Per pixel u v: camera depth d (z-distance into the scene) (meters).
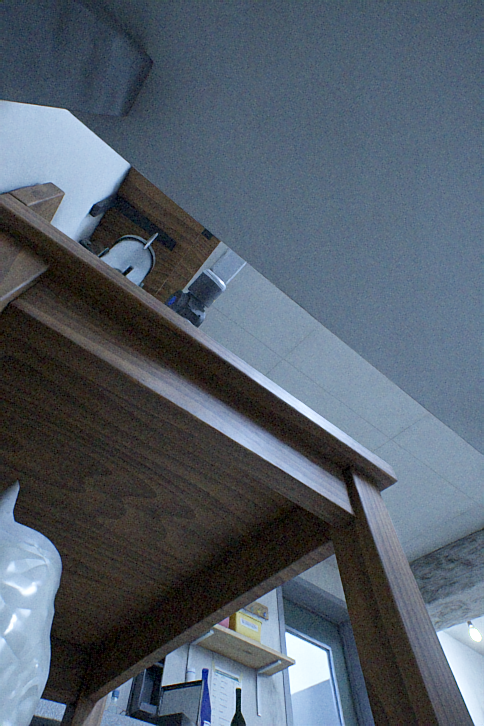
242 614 2.114
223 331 2.039
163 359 0.376
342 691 2.736
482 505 2.739
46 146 0.367
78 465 0.488
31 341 0.307
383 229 0.310
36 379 0.415
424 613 0.358
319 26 0.246
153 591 0.651
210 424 0.354
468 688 3.394
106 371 0.321
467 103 0.266
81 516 0.545
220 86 0.262
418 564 3.088
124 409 0.435
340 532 0.426
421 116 0.269
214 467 0.484
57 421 0.448
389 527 0.428
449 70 0.257
